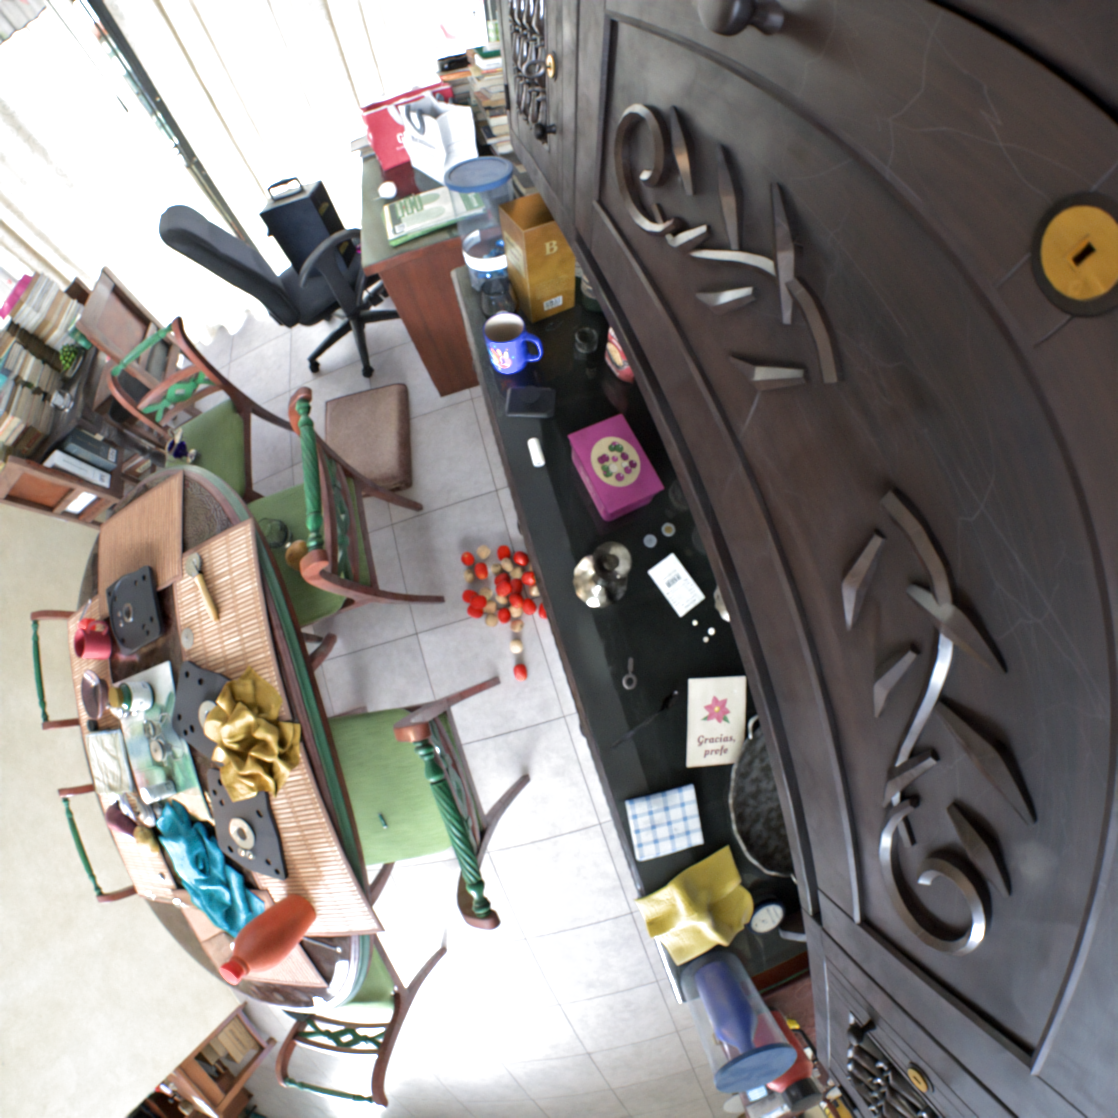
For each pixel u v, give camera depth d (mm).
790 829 318
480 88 735
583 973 1201
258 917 476
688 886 597
